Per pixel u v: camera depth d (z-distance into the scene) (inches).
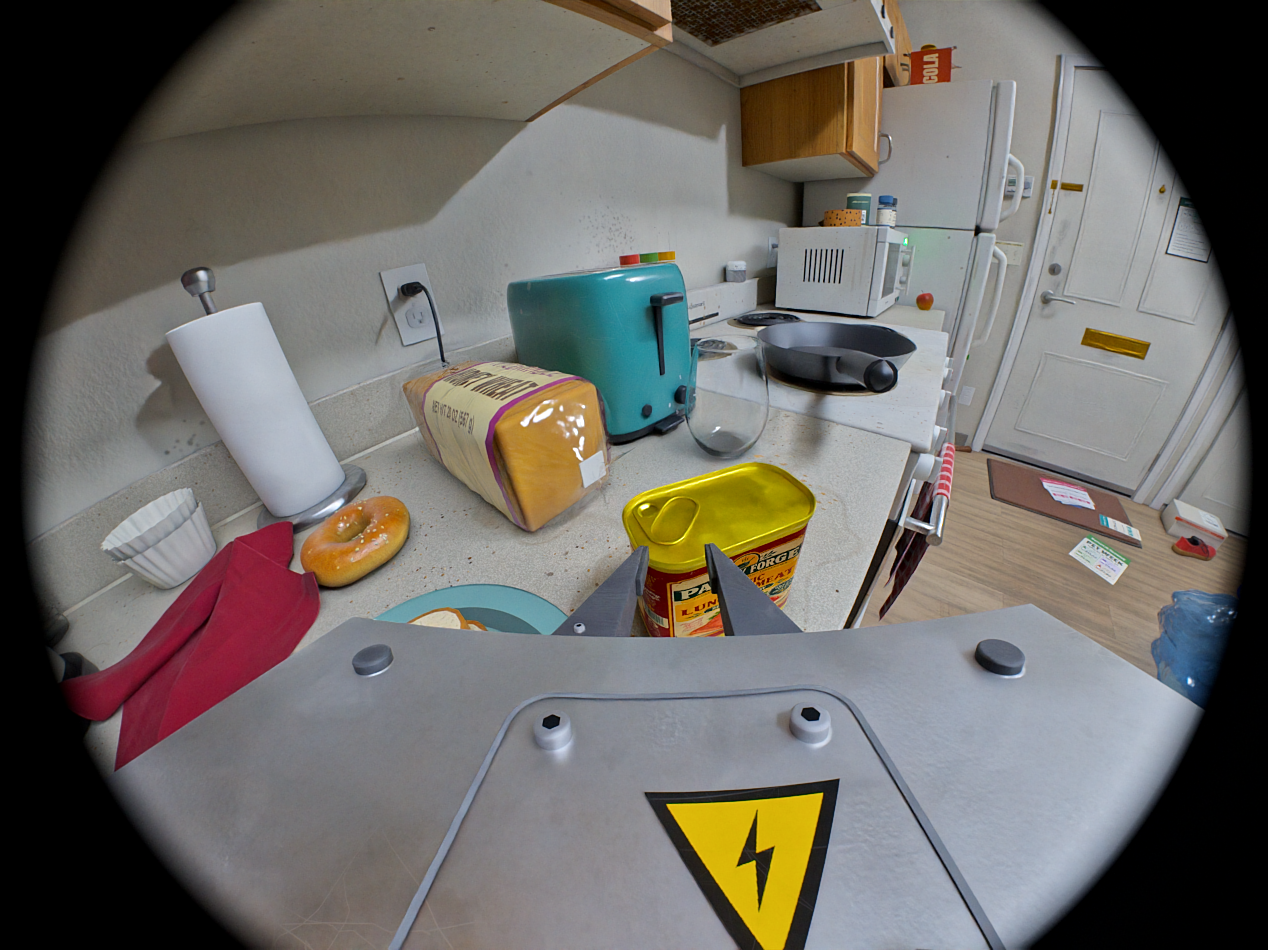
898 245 38.02
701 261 37.62
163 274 9.88
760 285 47.57
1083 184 37.80
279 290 13.90
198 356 9.18
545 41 11.11
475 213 19.78
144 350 10.17
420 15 7.87
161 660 7.05
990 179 31.17
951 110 29.94
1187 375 36.26
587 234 26.24
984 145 29.65
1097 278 42.84
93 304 8.02
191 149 8.82
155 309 10.07
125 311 9.12
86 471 9.16
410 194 16.74
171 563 9.84
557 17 9.63
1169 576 34.65
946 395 23.12
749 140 35.04
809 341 25.63
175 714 5.32
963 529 53.50
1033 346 56.23
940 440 19.03
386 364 19.18
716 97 30.52
